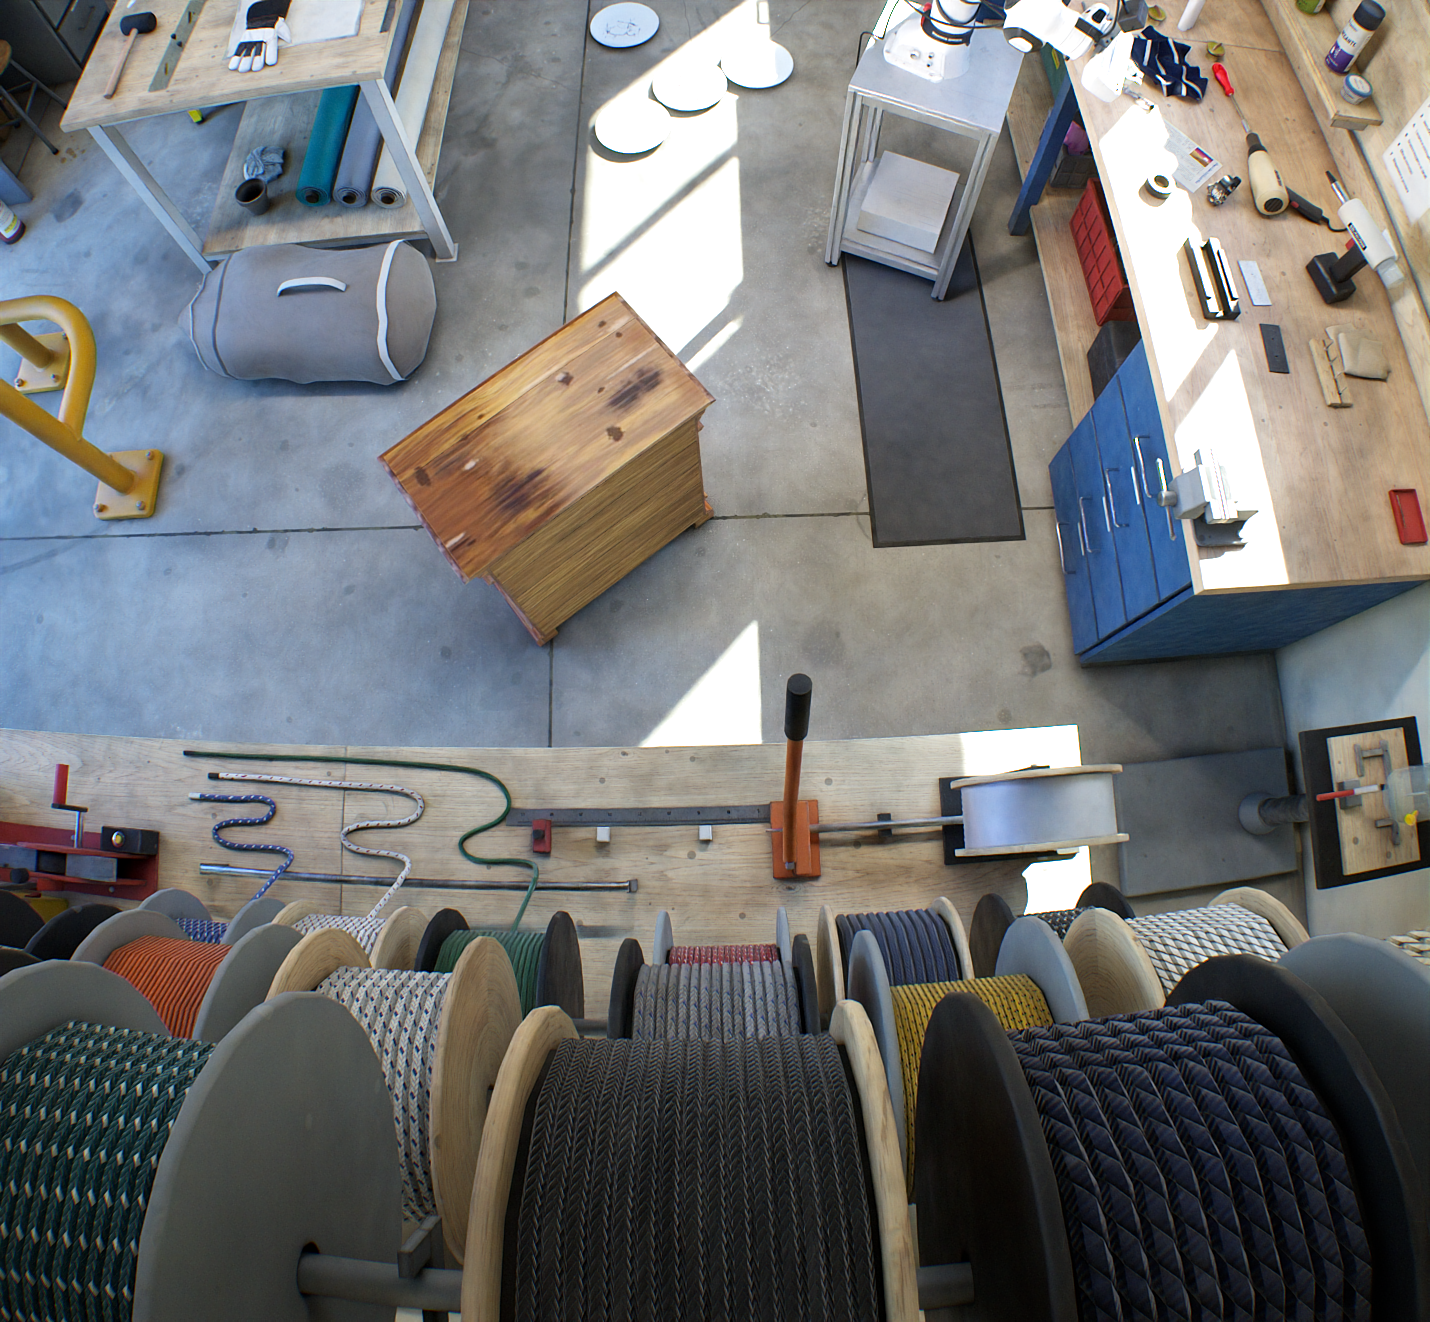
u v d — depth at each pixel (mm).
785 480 2725
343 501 2701
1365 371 1830
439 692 2509
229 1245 322
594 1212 315
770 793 1561
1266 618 2067
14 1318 268
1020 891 1500
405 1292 373
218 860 1503
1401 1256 268
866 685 2522
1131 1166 328
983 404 2806
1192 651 2407
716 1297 290
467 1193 664
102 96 2155
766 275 2966
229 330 2575
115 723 2456
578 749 1585
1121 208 1987
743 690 2517
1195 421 1803
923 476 2725
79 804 1526
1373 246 1715
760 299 2935
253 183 2830
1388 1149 294
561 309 2923
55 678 2498
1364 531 1722
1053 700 2504
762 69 3279
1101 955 807
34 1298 274
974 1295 373
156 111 2147
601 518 2132
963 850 1342
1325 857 1486
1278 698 2495
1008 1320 317
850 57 3315
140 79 2170
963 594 2609
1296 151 2072
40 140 3274
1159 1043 402
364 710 2488
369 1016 725
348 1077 485
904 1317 270
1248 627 2153
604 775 1570
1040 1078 379
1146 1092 362
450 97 3254
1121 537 2131
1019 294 2950
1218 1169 317
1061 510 2544
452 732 2472
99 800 1531
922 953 1100
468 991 747
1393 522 1729
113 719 2460
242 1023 388
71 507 2692
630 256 2992
